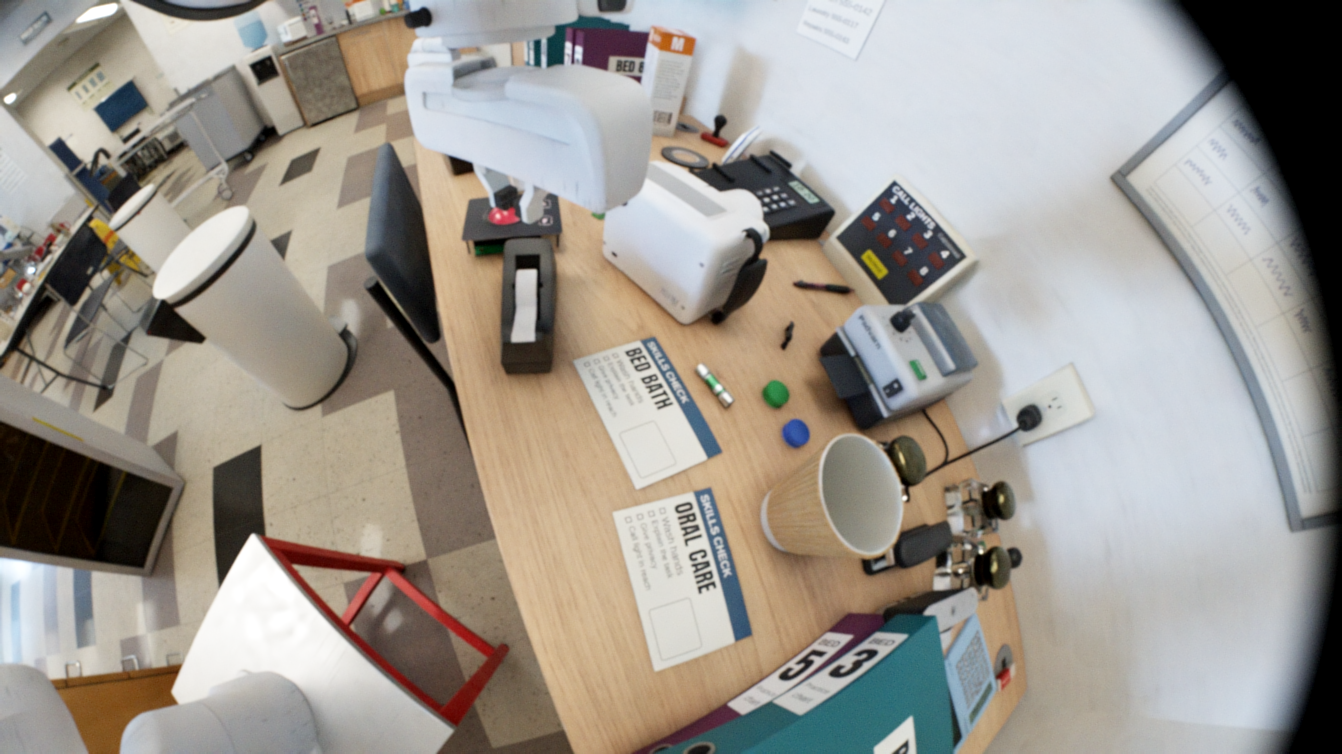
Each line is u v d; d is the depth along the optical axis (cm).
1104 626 14.6
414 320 48.1
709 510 32.7
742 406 36.5
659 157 53.3
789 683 24.7
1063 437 21.5
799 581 31.2
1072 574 20.8
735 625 29.6
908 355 28.1
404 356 121.1
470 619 96.6
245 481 104.1
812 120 39.1
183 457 104.9
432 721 36.6
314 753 32.4
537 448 34.0
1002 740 23.6
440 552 101.8
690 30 45.9
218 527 98.0
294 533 100.2
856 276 43.1
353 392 116.2
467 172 48.6
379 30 148.0
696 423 35.3
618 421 34.9
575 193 16.9
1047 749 15.7
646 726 26.9
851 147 36.0
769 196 44.1
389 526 103.2
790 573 31.4
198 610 87.7
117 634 77.1
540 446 34.1
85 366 119.1
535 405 35.3
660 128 55.2
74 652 67.4
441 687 89.9
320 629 38.8
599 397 35.6
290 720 31.2
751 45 37.5
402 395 116.3
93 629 74.4
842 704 18.7
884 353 29.2
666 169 30.7
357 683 37.2
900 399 28.9
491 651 82.3
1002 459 32.1
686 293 34.8
